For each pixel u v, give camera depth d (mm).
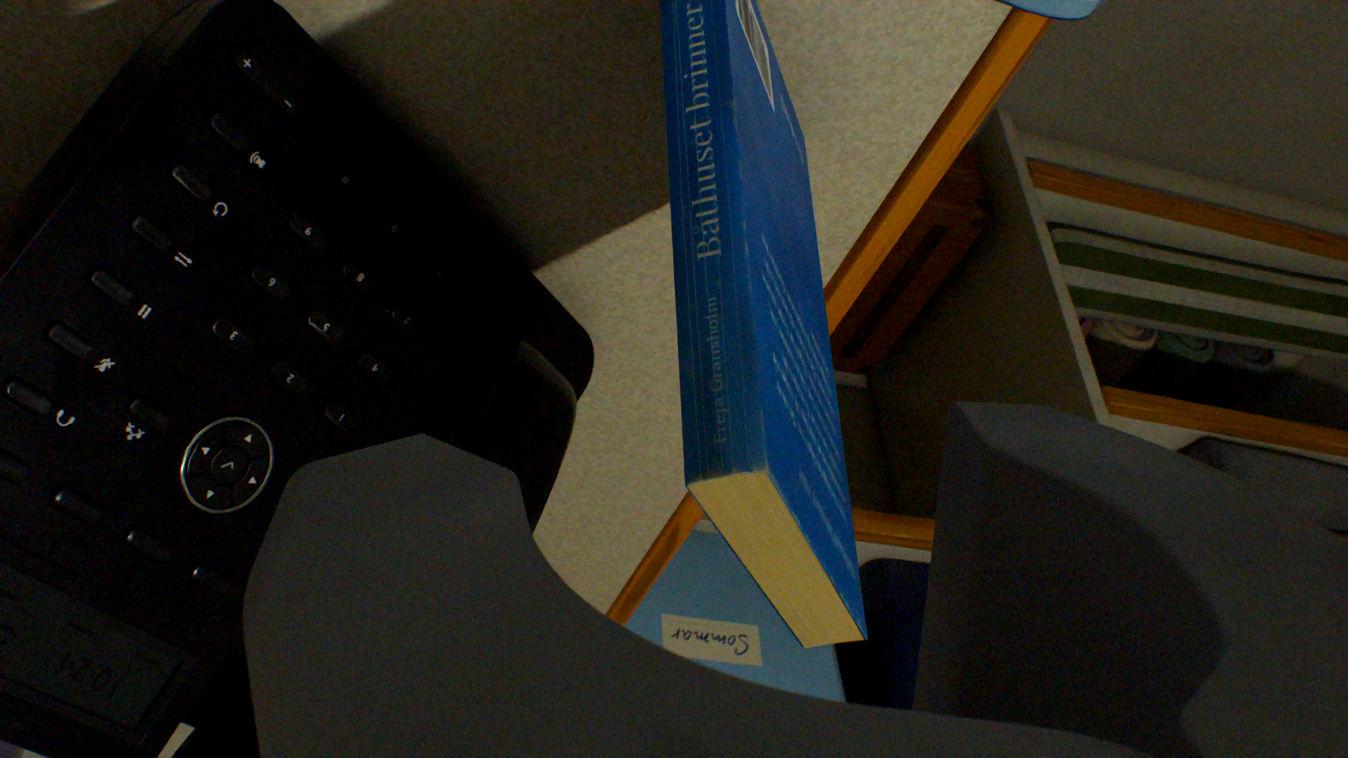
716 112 295
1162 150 1638
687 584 1029
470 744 80
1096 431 141
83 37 382
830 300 496
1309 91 1568
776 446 261
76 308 340
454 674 87
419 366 431
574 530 631
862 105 417
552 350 476
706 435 253
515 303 456
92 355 346
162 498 372
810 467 299
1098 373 1686
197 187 354
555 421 458
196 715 420
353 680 87
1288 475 1325
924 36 395
